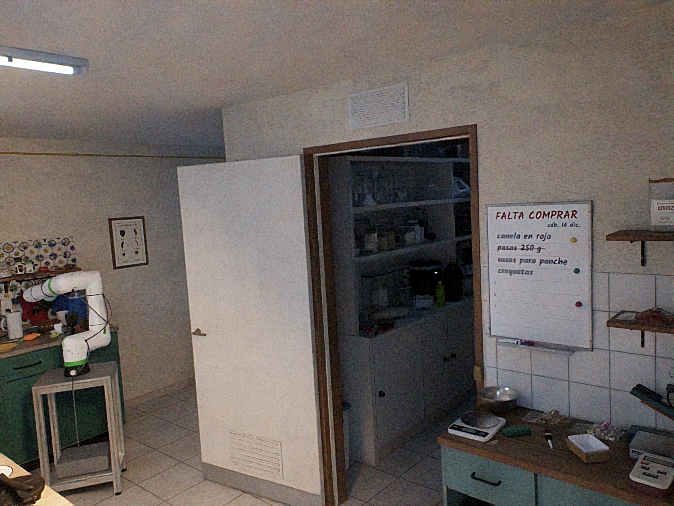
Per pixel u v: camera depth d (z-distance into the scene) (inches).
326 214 121.81
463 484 81.30
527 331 89.43
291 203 118.00
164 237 207.35
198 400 141.09
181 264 213.32
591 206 80.99
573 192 82.68
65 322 173.09
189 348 217.25
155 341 205.75
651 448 72.44
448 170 181.83
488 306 93.21
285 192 118.48
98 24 67.95
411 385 157.70
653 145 75.33
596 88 79.04
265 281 124.53
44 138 172.79
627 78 76.41
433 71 95.39
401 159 158.29
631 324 72.50
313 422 122.20
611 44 77.21
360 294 168.58
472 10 70.28
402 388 154.13
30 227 171.90
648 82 74.88
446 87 94.14
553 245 85.04
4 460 83.83
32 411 152.28
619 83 77.11
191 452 159.79
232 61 88.73
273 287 123.51
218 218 129.73
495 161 89.99
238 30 72.82
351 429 149.34
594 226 81.35
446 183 182.88
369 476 140.45
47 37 72.24
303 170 116.45
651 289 77.41
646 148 75.90
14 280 168.79
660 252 76.29
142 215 200.27
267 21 69.77
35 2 60.11
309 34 76.27
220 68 92.97
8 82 96.27
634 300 78.96
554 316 86.28
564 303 85.03
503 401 87.49
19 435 150.05
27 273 168.36
